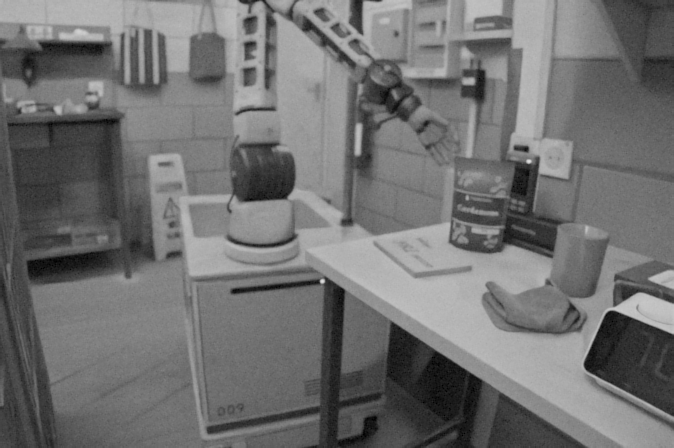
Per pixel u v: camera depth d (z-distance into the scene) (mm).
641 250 811
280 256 1022
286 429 1126
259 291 1005
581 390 408
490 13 2036
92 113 2015
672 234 758
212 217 1356
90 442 1171
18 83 2242
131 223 2818
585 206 909
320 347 1106
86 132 2534
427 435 1105
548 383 421
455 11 2145
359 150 2863
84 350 1621
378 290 635
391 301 602
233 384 1041
